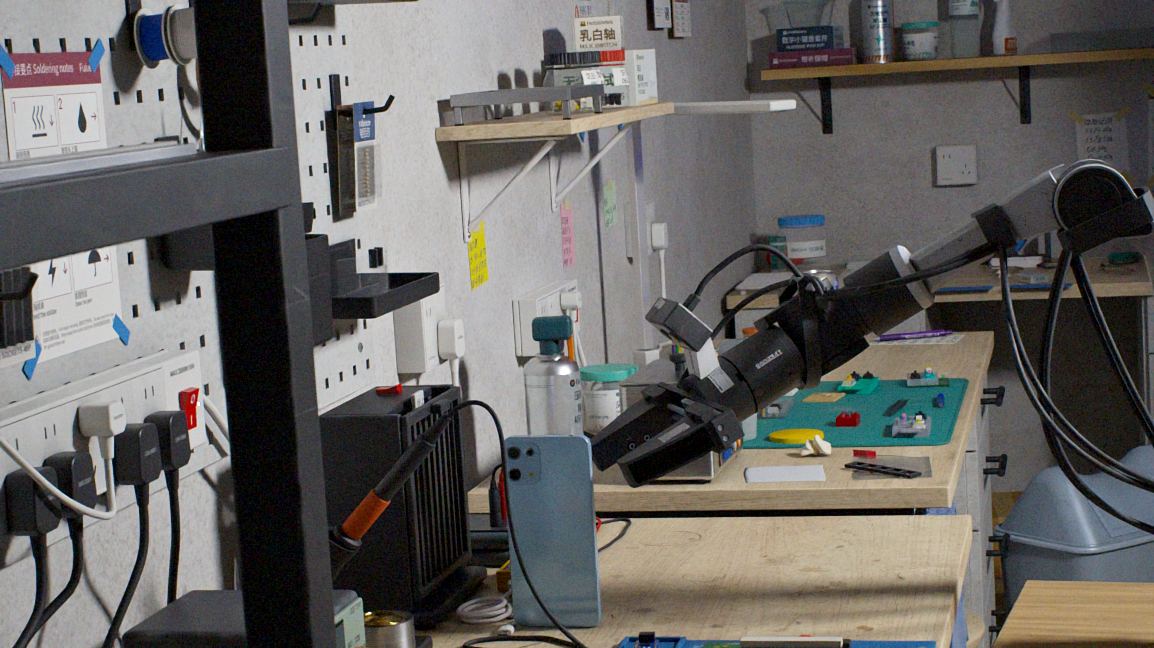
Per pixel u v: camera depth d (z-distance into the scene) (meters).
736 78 4.591
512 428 2.731
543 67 2.944
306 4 1.987
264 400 0.857
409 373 2.325
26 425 1.371
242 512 0.867
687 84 4.017
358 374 2.099
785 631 1.726
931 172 4.701
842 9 4.695
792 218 4.521
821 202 4.767
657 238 3.468
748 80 4.756
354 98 2.111
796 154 4.764
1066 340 4.686
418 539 1.796
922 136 4.695
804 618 1.761
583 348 3.127
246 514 0.866
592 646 1.717
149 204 0.724
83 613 1.559
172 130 1.686
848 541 2.024
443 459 1.881
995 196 4.677
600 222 3.261
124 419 1.456
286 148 0.850
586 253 3.164
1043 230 1.762
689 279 3.977
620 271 3.391
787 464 2.518
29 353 1.396
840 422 2.726
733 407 1.789
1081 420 4.703
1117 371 1.734
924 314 4.222
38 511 1.339
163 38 1.593
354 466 1.790
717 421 1.734
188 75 1.719
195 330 1.719
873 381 3.007
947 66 4.504
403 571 1.793
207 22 0.840
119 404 1.449
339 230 2.058
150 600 1.671
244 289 0.853
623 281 3.411
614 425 1.833
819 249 4.519
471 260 2.568
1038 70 4.617
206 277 1.743
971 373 3.110
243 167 0.806
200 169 0.766
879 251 4.752
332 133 2.046
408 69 2.352
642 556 2.015
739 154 4.600
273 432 0.859
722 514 2.418
